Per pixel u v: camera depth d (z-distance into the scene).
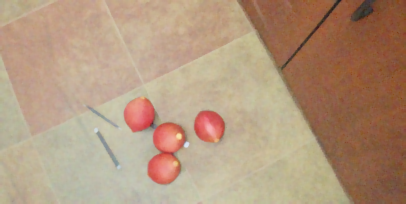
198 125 0.994
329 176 1.004
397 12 0.503
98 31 1.140
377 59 0.590
